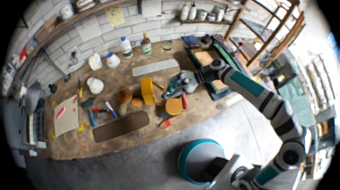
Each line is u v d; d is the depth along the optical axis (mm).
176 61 700
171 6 542
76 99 513
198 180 852
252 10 651
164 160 1149
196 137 1307
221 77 339
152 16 572
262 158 1163
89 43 525
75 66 604
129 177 994
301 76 1096
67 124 436
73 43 441
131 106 544
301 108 1081
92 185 809
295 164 80
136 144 464
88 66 633
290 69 1539
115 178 951
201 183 836
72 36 395
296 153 87
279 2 412
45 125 445
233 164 431
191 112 560
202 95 610
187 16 641
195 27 784
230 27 845
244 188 272
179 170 1024
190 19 620
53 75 500
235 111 1512
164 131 506
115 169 1011
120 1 279
